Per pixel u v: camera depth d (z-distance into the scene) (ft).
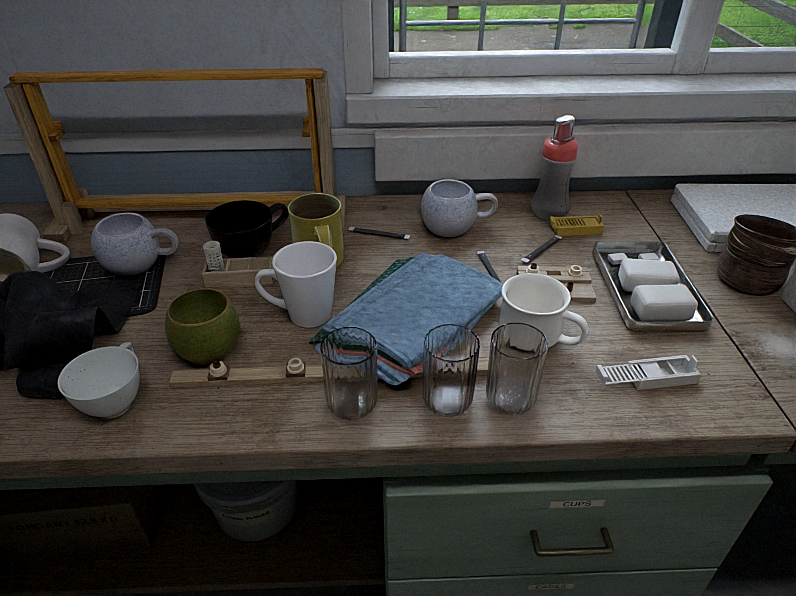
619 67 3.723
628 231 3.541
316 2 3.199
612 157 3.680
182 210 3.734
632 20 11.284
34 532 4.163
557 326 2.638
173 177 3.788
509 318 2.657
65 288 3.097
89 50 3.305
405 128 3.628
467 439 2.338
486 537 2.789
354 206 3.785
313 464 2.349
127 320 2.910
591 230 3.495
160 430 2.376
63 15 3.192
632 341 2.782
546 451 2.353
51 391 2.466
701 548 2.923
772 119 3.699
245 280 3.093
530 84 3.628
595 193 3.911
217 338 2.534
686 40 3.635
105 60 3.340
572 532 2.790
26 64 3.338
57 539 4.240
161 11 3.198
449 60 3.659
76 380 2.422
